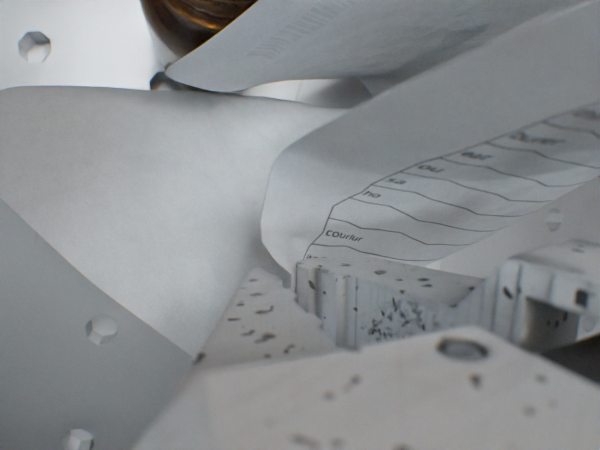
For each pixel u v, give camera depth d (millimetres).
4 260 155
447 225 97
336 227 98
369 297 80
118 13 160
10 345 157
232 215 127
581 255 51
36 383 161
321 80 185
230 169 131
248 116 142
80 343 165
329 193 87
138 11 162
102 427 169
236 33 96
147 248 110
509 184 76
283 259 87
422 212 92
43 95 128
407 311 70
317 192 87
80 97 129
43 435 163
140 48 164
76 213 108
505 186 77
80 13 156
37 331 160
